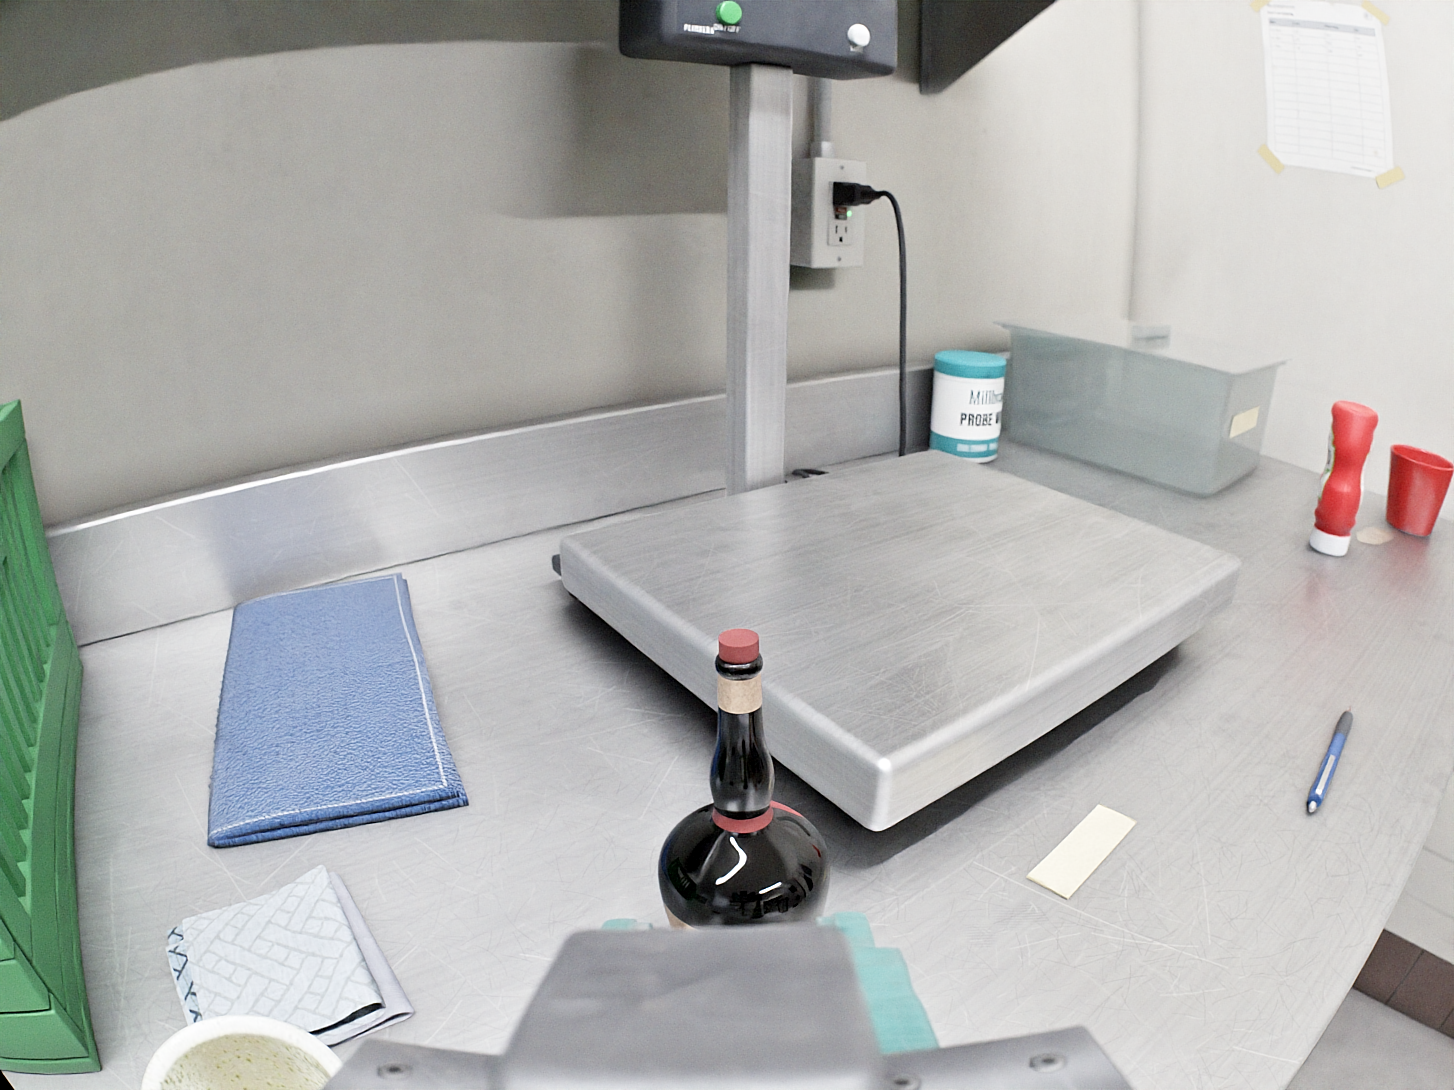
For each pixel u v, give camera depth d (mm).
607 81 699
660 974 75
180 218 519
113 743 429
